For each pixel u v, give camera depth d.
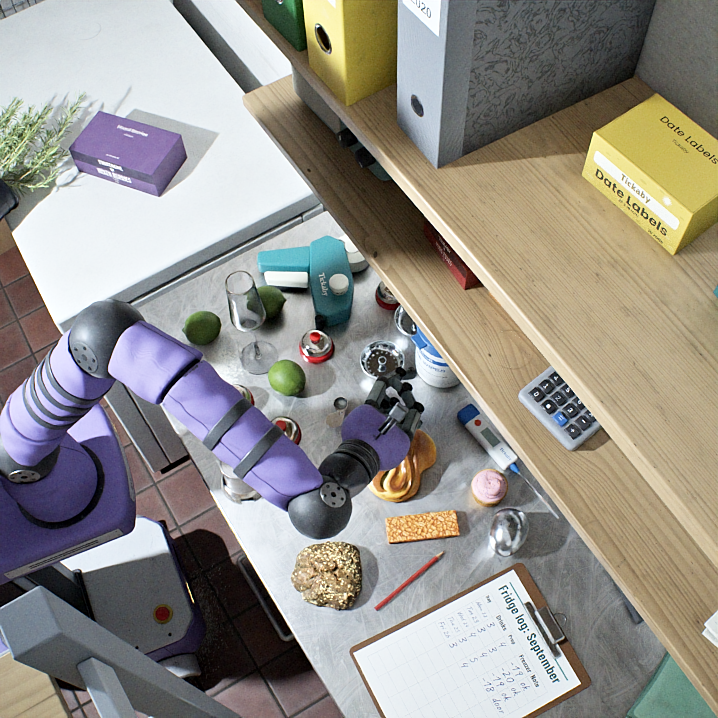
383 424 1.056
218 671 2.130
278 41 0.910
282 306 1.583
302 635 1.315
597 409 0.680
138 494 2.378
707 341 0.702
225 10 2.000
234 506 1.425
